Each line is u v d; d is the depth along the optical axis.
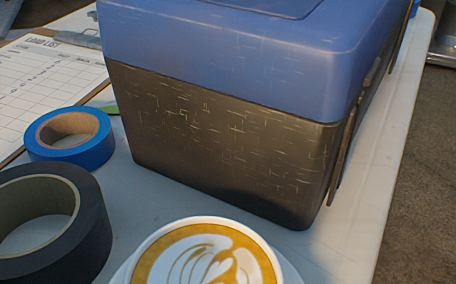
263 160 0.302
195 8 0.265
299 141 0.271
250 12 0.256
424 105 1.806
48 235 0.336
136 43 0.299
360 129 0.452
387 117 0.471
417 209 1.319
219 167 0.335
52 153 0.376
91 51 0.601
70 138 0.441
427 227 1.260
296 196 0.307
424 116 1.738
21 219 0.343
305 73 0.240
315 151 0.270
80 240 0.274
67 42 0.622
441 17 2.109
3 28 2.024
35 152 0.377
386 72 0.555
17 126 0.452
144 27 0.287
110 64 0.327
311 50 0.232
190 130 0.325
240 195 0.344
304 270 0.309
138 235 0.336
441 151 1.552
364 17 0.254
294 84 0.248
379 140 0.437
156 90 0.317
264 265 0.249
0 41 2.026
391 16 0.335
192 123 0.318
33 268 0.257
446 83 1.959
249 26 0.247
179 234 0.268
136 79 0.321
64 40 0.622
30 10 2.751
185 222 0.272
